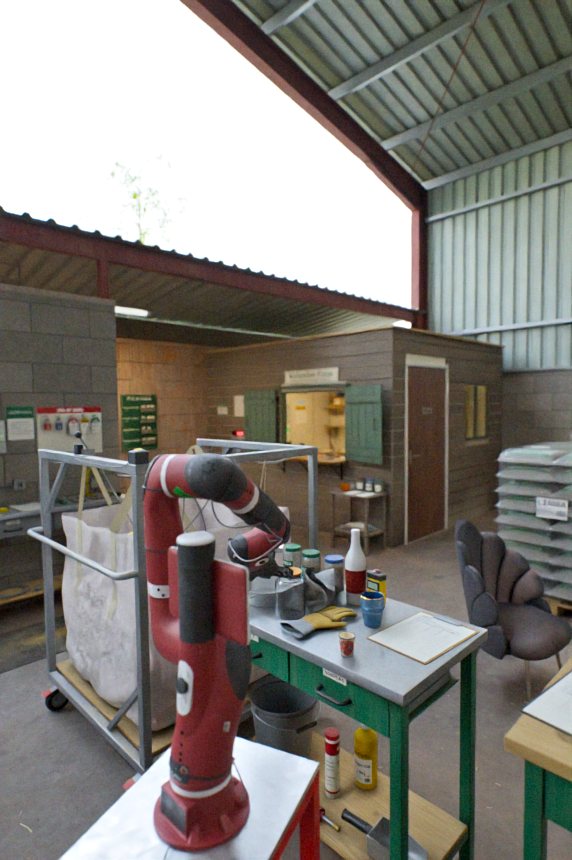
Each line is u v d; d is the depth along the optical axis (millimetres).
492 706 2650
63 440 4337
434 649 1528
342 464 5964
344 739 2404
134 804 1104
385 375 5480
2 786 2131
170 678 2107
